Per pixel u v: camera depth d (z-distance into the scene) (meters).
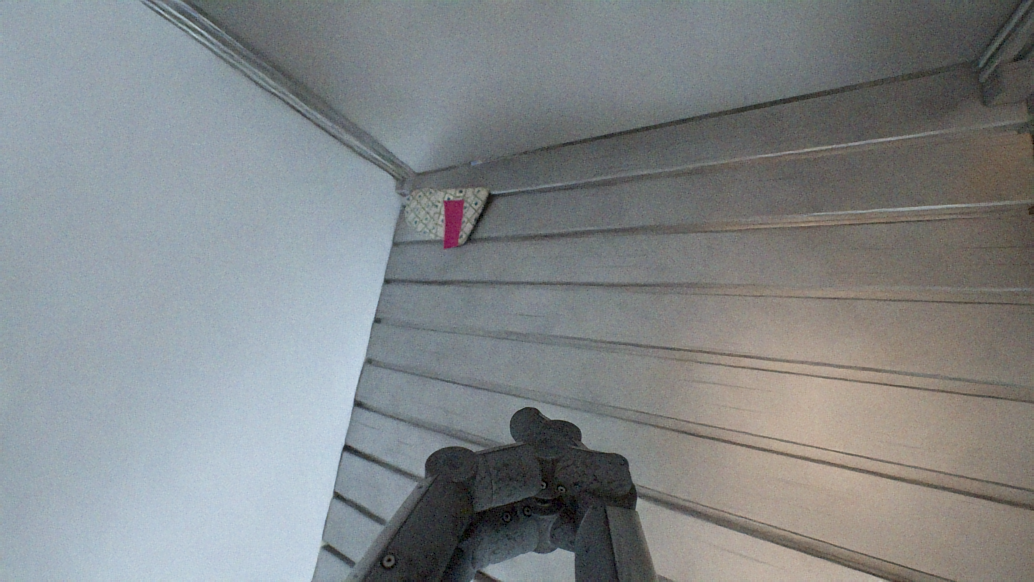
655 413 0.301
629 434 0.307
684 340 0.304
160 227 0.316
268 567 0.403
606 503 0.112
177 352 0.329
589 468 0.118
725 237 0.309
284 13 0.311
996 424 0.210
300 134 0.417
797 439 0.252
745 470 0.262
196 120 0.335
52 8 0.262
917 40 0.249
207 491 0.353
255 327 0.384
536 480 0.118
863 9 0.236
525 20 0.281
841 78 0.285
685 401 0.292
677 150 0.350
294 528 0.427
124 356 0.300
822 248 0.273
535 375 0.365
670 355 0.318
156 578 0.322
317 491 0.450
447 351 0.431
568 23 0.278
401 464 0.422
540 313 0.380
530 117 0.388
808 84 0.295
